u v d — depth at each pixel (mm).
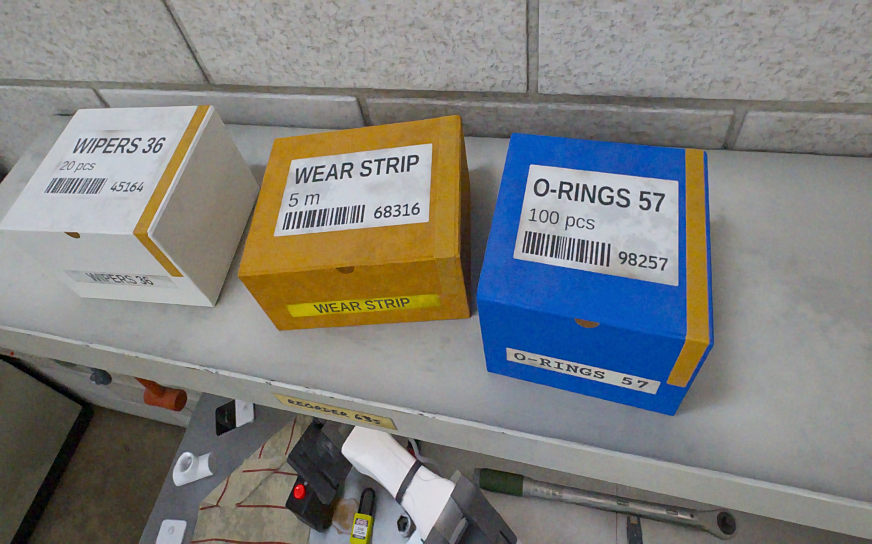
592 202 338
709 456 341
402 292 396
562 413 372
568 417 370
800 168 445
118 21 538
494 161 509
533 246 328
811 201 427
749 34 391
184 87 597
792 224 419
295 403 432
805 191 432
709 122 456
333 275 381
